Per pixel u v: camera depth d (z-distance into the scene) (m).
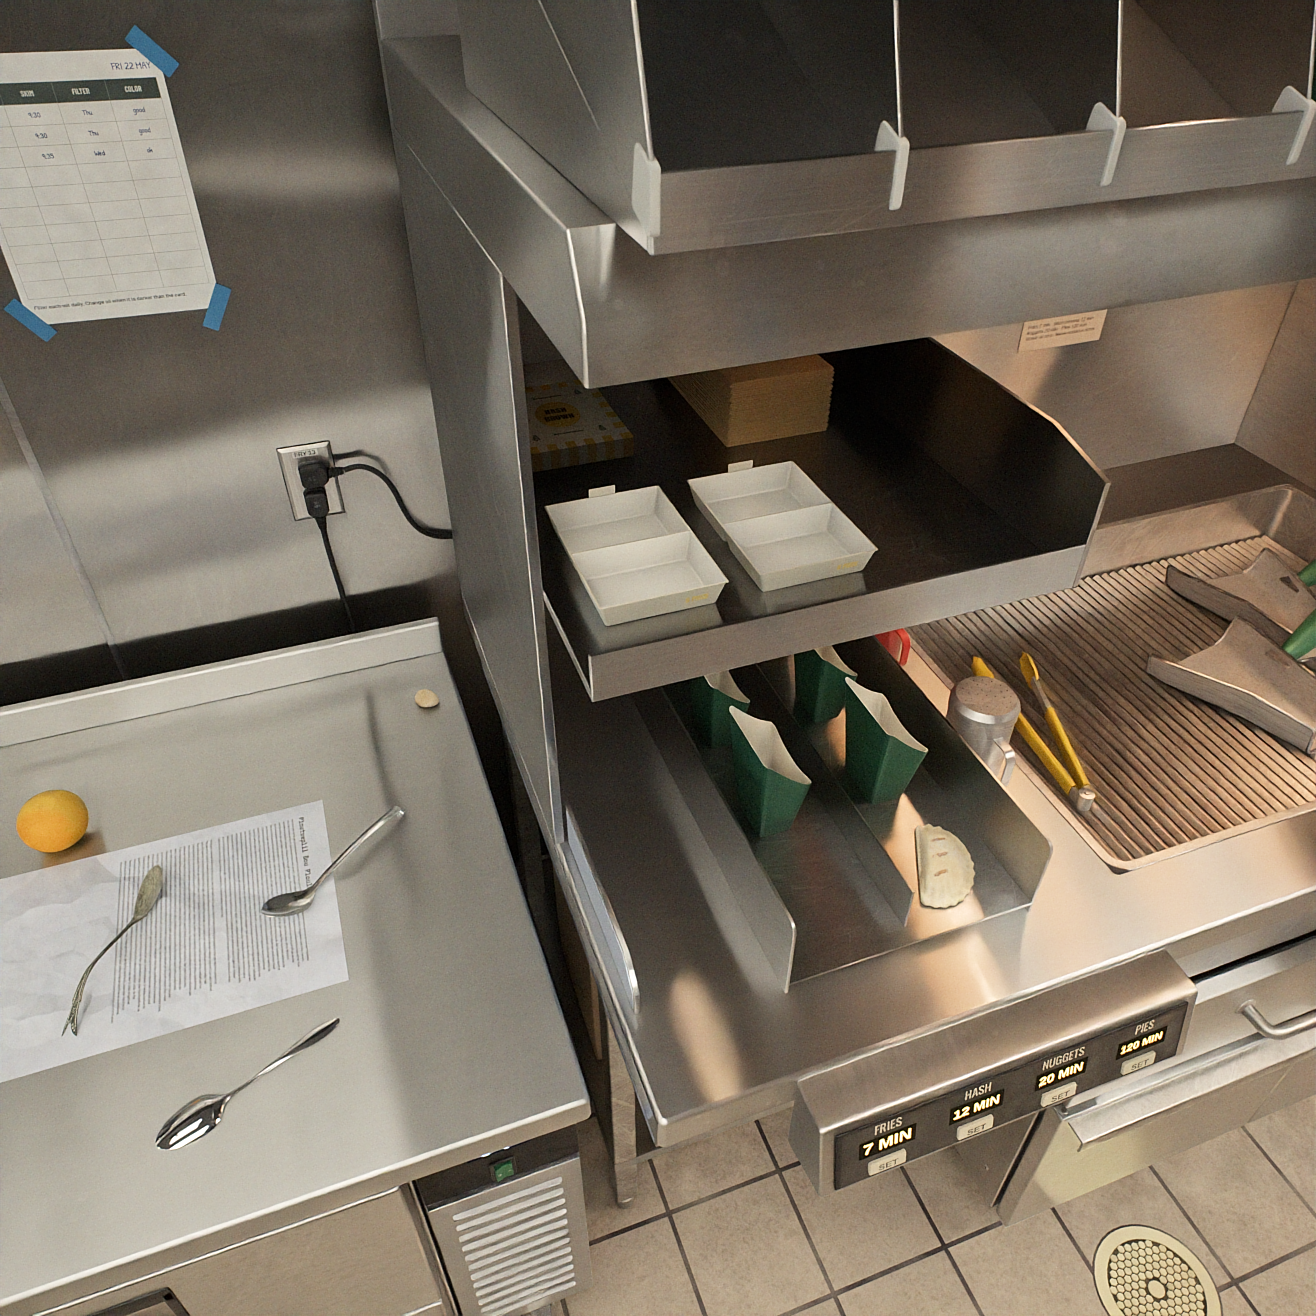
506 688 1.299
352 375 1.372
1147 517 1.744
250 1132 1.023
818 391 1.174
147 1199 0.973
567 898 1.179
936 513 1.064
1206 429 1.907
